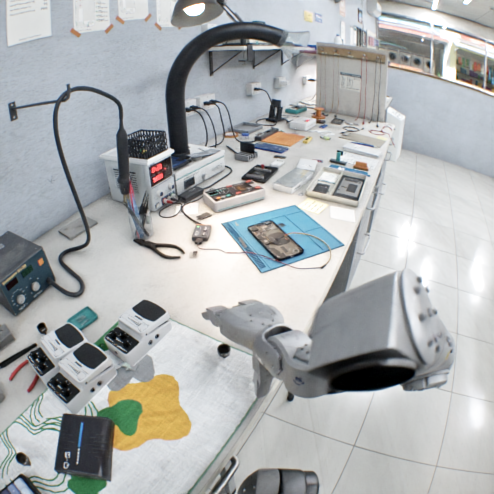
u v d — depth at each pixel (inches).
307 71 98.71
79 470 13.36
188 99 52.47
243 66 64.76
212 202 37.65
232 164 50.42
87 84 34.89
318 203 39.32
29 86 27.82
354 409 46.72
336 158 50.13
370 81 72.35
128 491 13.52
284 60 81.32
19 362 20.53
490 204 104.98
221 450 16.11
